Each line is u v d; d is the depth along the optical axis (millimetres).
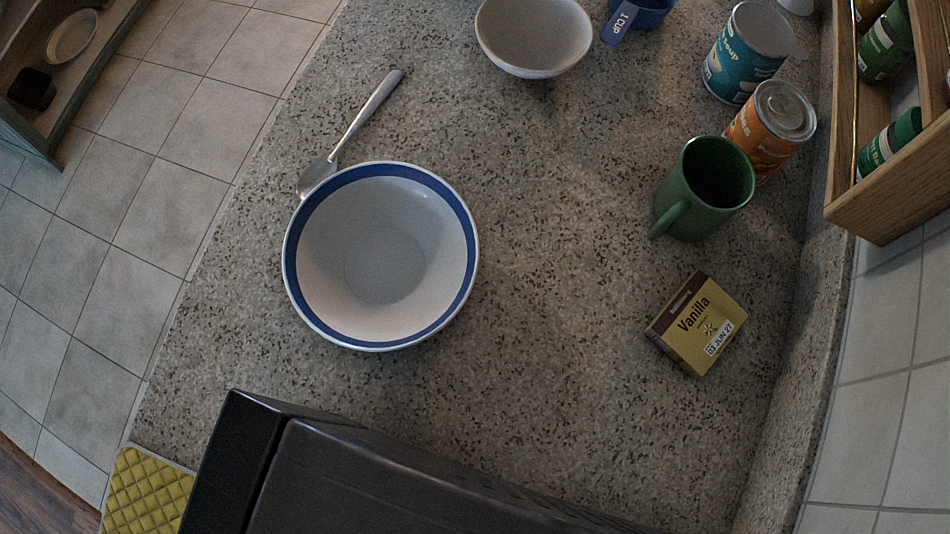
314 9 1768
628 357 570
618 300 586
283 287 577
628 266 596
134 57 1711
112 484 501
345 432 321
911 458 314
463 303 526
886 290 425
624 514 528
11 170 1583
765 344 578
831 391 465
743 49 567
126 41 1732
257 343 560
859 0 484
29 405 1372
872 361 413
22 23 1187
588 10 688
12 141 1457
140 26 1751
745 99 642
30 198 1556
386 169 565
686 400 560
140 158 1603
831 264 523
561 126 638
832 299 500
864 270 474
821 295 526
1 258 1493
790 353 553
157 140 1621
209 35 1736
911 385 346
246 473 262
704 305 561
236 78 1687
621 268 595
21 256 1499
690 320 556
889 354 391
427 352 565
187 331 560
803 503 434
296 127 627
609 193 617
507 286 586
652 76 663
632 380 564
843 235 514
